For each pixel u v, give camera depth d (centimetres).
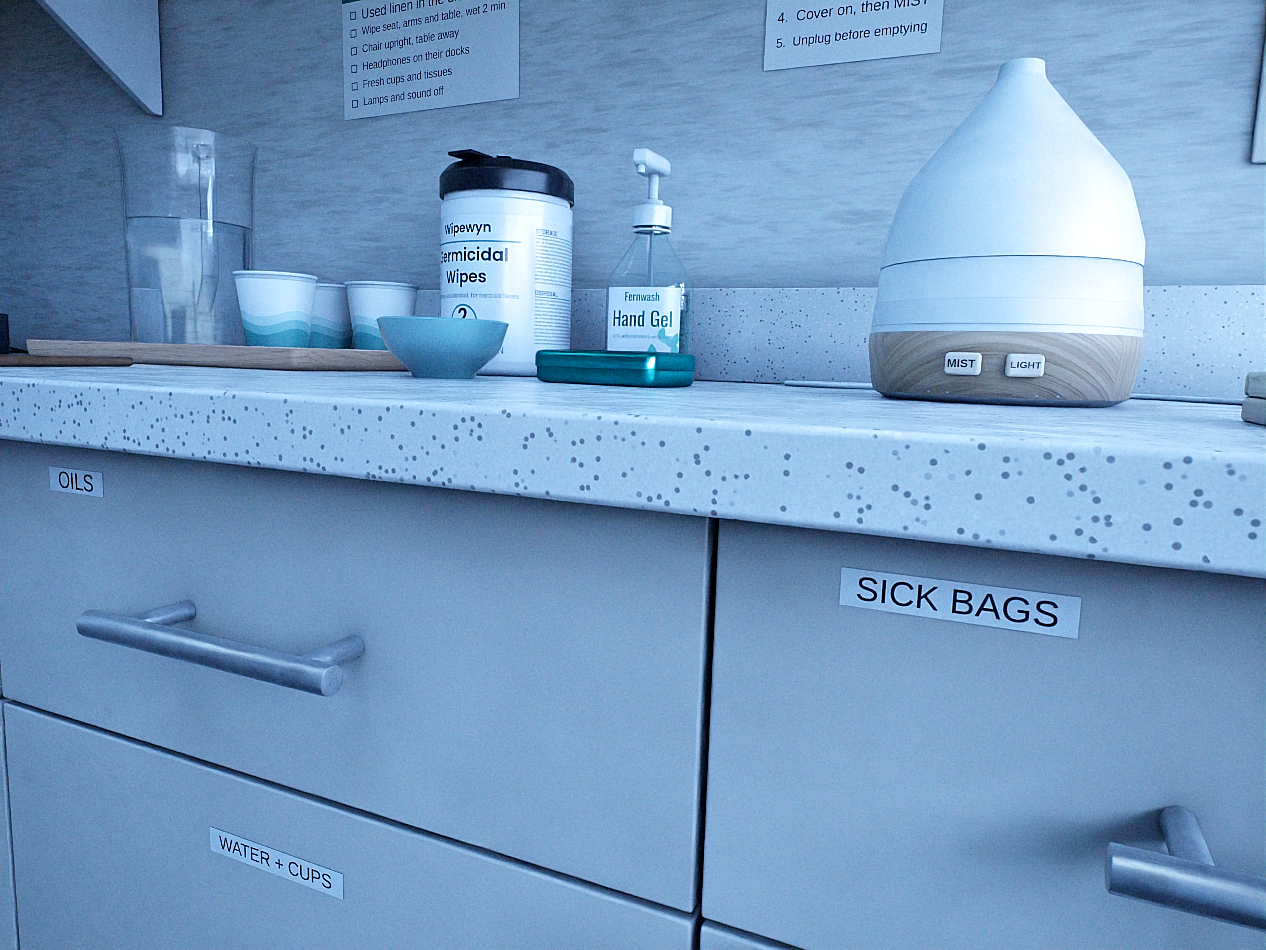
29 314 114.5
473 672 32.7
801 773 27.6
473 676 32.7
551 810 31.9
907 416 29.8
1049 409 38.9
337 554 35.0
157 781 41.4
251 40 93.3
